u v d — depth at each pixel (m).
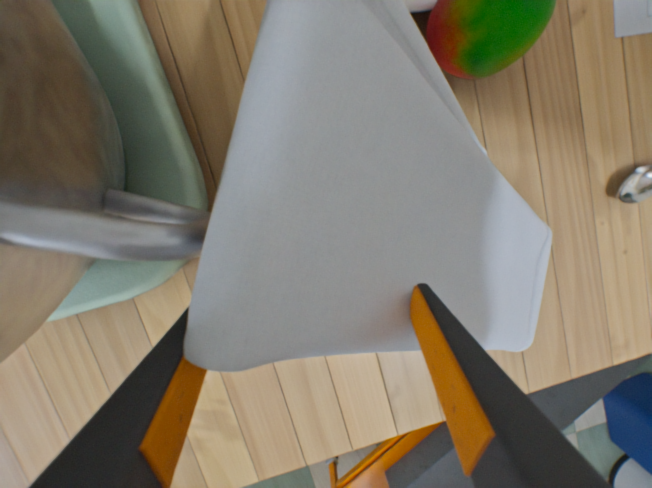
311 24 0.077
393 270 0.104
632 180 0.258
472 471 0.067
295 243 0.078
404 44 0.112
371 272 0.096
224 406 0.251
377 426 0.269
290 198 0.076
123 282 0.197
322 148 0.082
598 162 0.255
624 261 0.271
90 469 0.051
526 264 0.198
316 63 0.078
